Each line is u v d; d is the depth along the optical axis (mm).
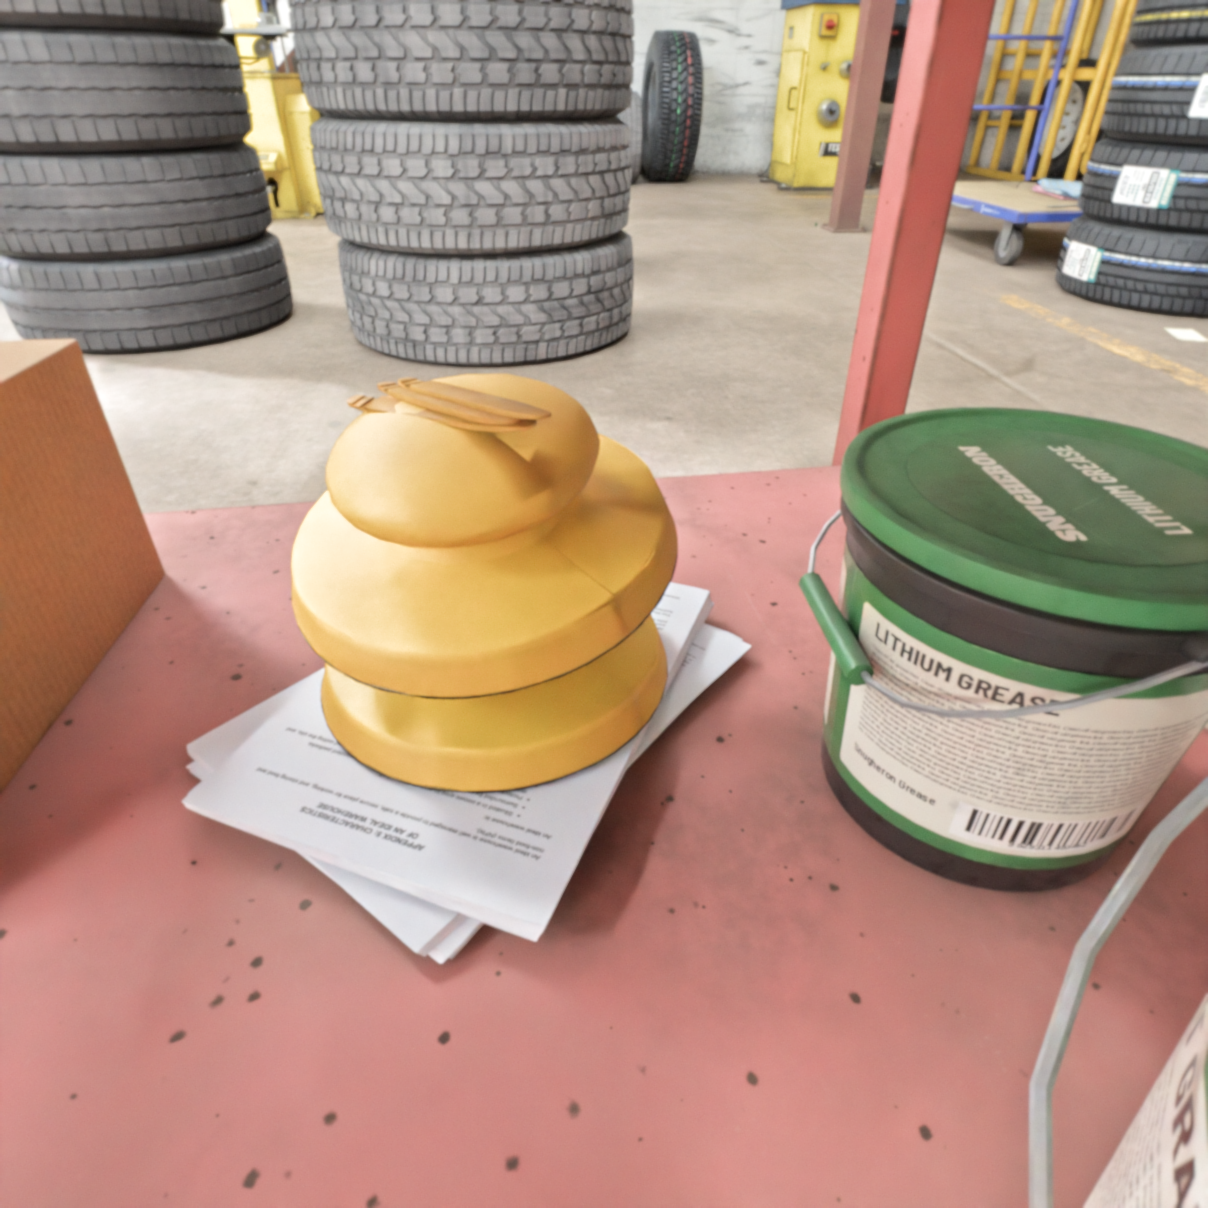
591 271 1716
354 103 1479
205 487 1229
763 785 451
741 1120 306
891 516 324
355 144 1512
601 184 1635
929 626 330
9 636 454
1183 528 321
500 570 380
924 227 706
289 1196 284
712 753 472
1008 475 364
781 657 551
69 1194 285
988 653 316
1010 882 386
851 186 3229
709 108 5088
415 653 359
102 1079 317
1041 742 328
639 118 4456
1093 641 288
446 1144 299
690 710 504
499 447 363
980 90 5222
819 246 3036
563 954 364
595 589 377
